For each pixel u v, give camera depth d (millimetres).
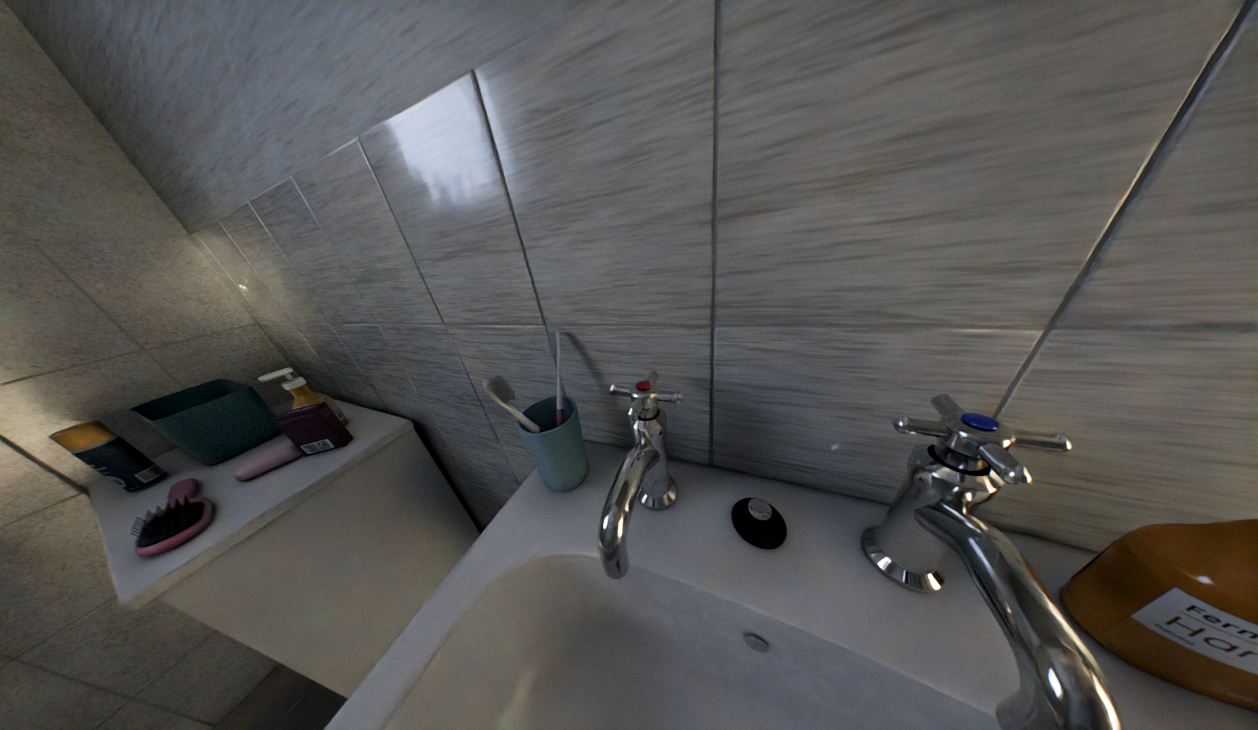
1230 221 127
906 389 212
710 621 235
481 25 215
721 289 231
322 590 505
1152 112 122
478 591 242
